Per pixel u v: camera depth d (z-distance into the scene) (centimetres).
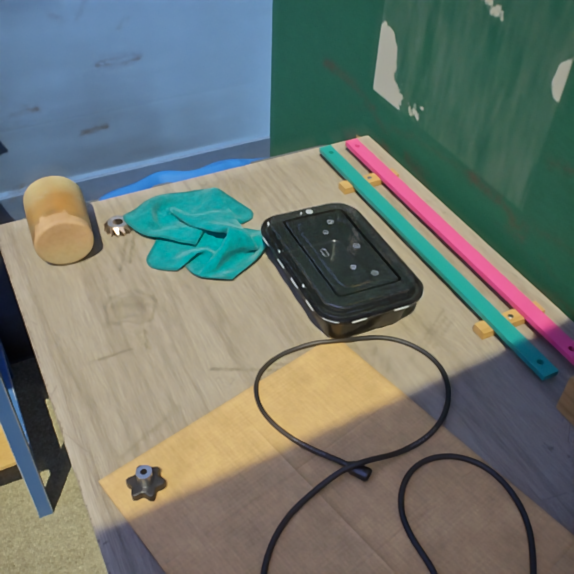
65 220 90.1
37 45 131.9
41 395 172.1
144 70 145.0
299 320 89.2
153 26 139.8
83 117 145.4
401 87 115.2
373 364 84.2
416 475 72.7
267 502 69.8
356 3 119.8
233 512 68.9
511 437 77.3
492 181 101.8
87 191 156.3
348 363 83.6
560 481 73.4
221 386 80.9
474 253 97.2
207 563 65.0
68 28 132.5
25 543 144.4
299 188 110.4
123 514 68.3
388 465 73.5
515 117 93.8
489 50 94.5
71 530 146.8
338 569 65.1
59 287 91.9
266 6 148.4
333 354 84.5
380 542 67.2
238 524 68.0
